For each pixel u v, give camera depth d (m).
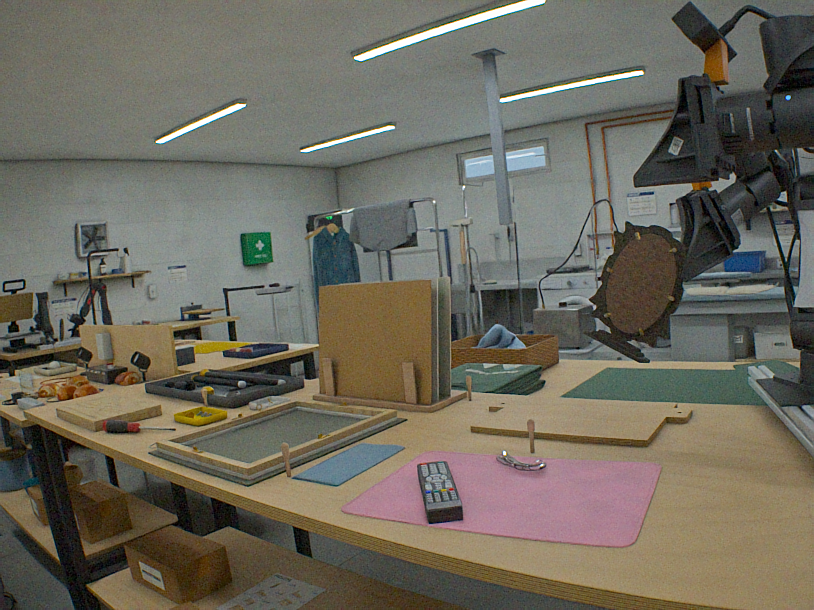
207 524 2.887
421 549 0.702
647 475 0.838
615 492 0.795
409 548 0.713
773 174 0.785
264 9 2.515
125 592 1.650
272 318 6.704
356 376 1.493
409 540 0.727
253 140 5.329
